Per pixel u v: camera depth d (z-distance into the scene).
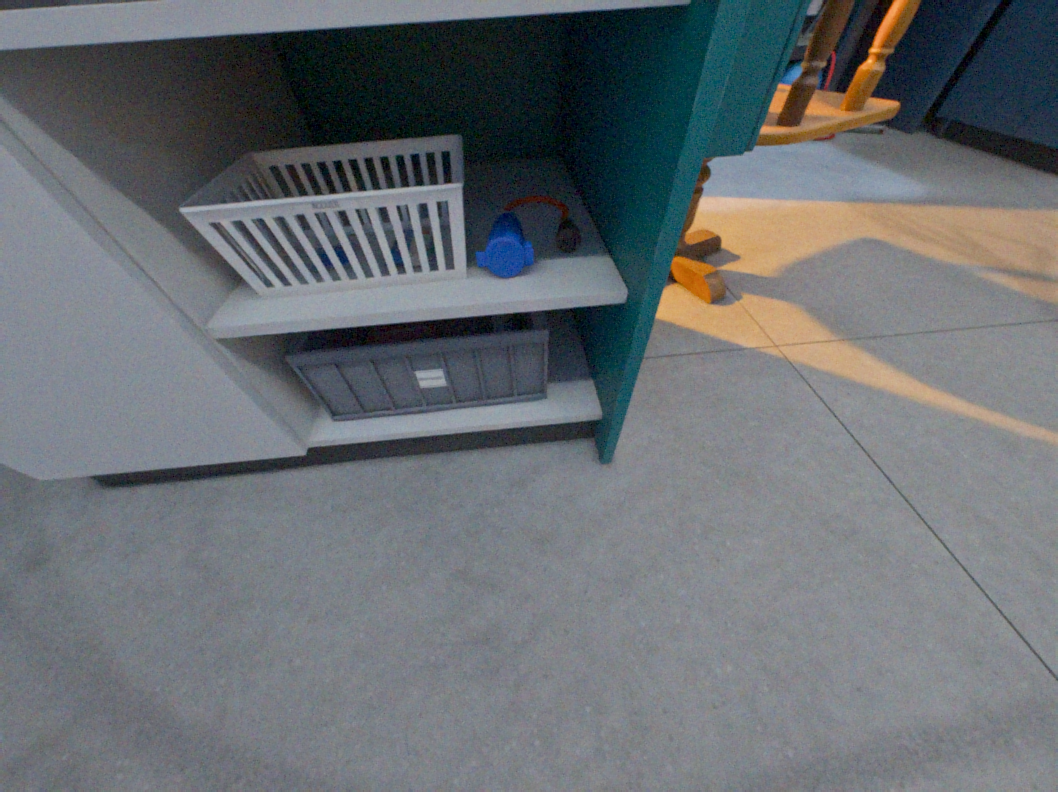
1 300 0.365
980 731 0.434
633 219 0.412
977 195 1.405
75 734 0.468
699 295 1.035
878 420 0.735
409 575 0.578
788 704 0.457
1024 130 1.553
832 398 0.777
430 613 0.541
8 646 0.536
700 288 1.022
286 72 0.670
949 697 0.455
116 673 0.509
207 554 0.614
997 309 0.948
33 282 0.354
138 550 0.623
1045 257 1.100
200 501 0.680
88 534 0.646
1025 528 0.585
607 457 0.676
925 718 0.443
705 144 0.292
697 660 0.490
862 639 0.498
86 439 0.542
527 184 0.702
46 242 0.327
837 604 0.526
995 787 0.404
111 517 0.666
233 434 0.563
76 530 0.652
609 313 0.542
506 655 0.503
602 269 0.484
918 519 0.601
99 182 0.336
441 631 0.525
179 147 0.427
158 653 0.522
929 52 1.815
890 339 0.891
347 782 0.428
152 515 0.665
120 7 0.240
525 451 0.722
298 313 0.447
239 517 0.655
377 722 0.463
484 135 0.771
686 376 0.838
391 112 0.728
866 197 1.436
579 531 0.612
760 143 0.656
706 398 0.792
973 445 0.688
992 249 1.143
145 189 0.380
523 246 0.454
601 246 0.526
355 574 0.582
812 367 0.840
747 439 0.718
